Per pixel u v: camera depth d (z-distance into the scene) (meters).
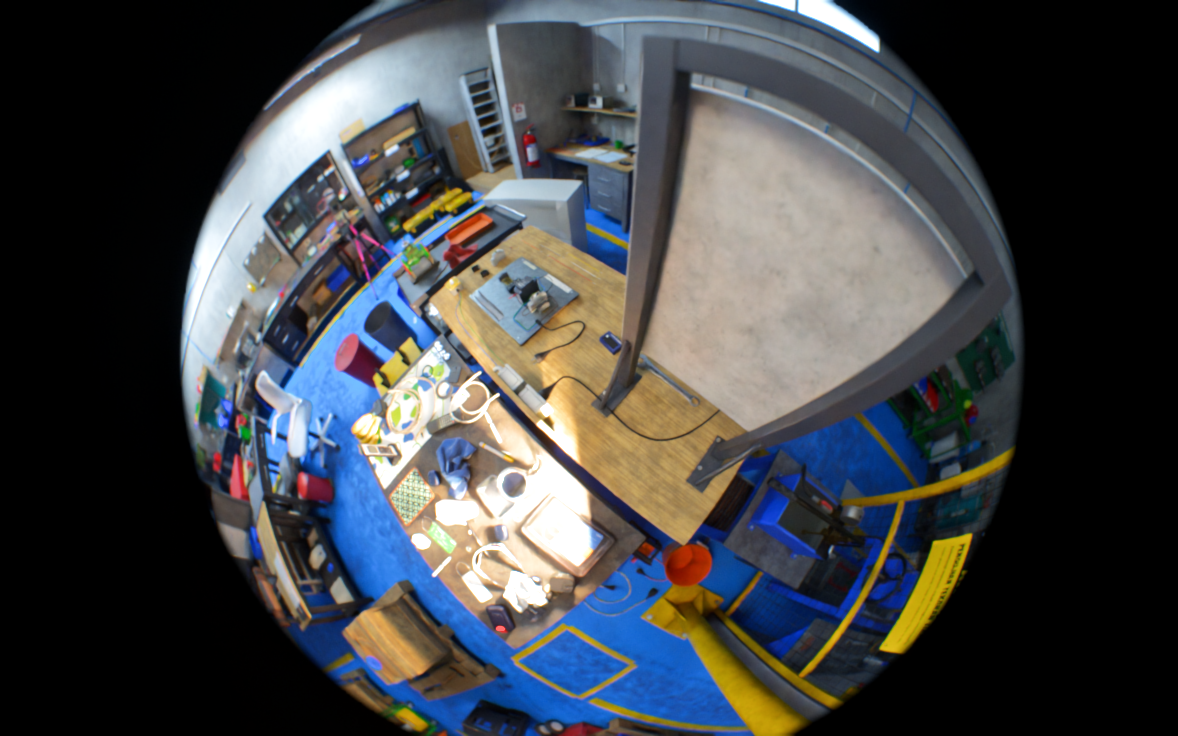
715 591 1.109
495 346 0.964
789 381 0.377
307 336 1.910
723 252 0.315
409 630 0.628
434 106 1.932
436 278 1.229
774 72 0.081
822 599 0.765
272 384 0.834
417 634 0.645
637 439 0.800
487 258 1.207
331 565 0.773
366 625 0.412
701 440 0.791
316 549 0.751
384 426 0.858
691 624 0.809
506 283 1.076
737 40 0.680
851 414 0.257
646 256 0.372
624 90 1.680
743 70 0.097
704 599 1.075
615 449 0.787
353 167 1.533
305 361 1.931
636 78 1.514
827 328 0.260
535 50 1.185
